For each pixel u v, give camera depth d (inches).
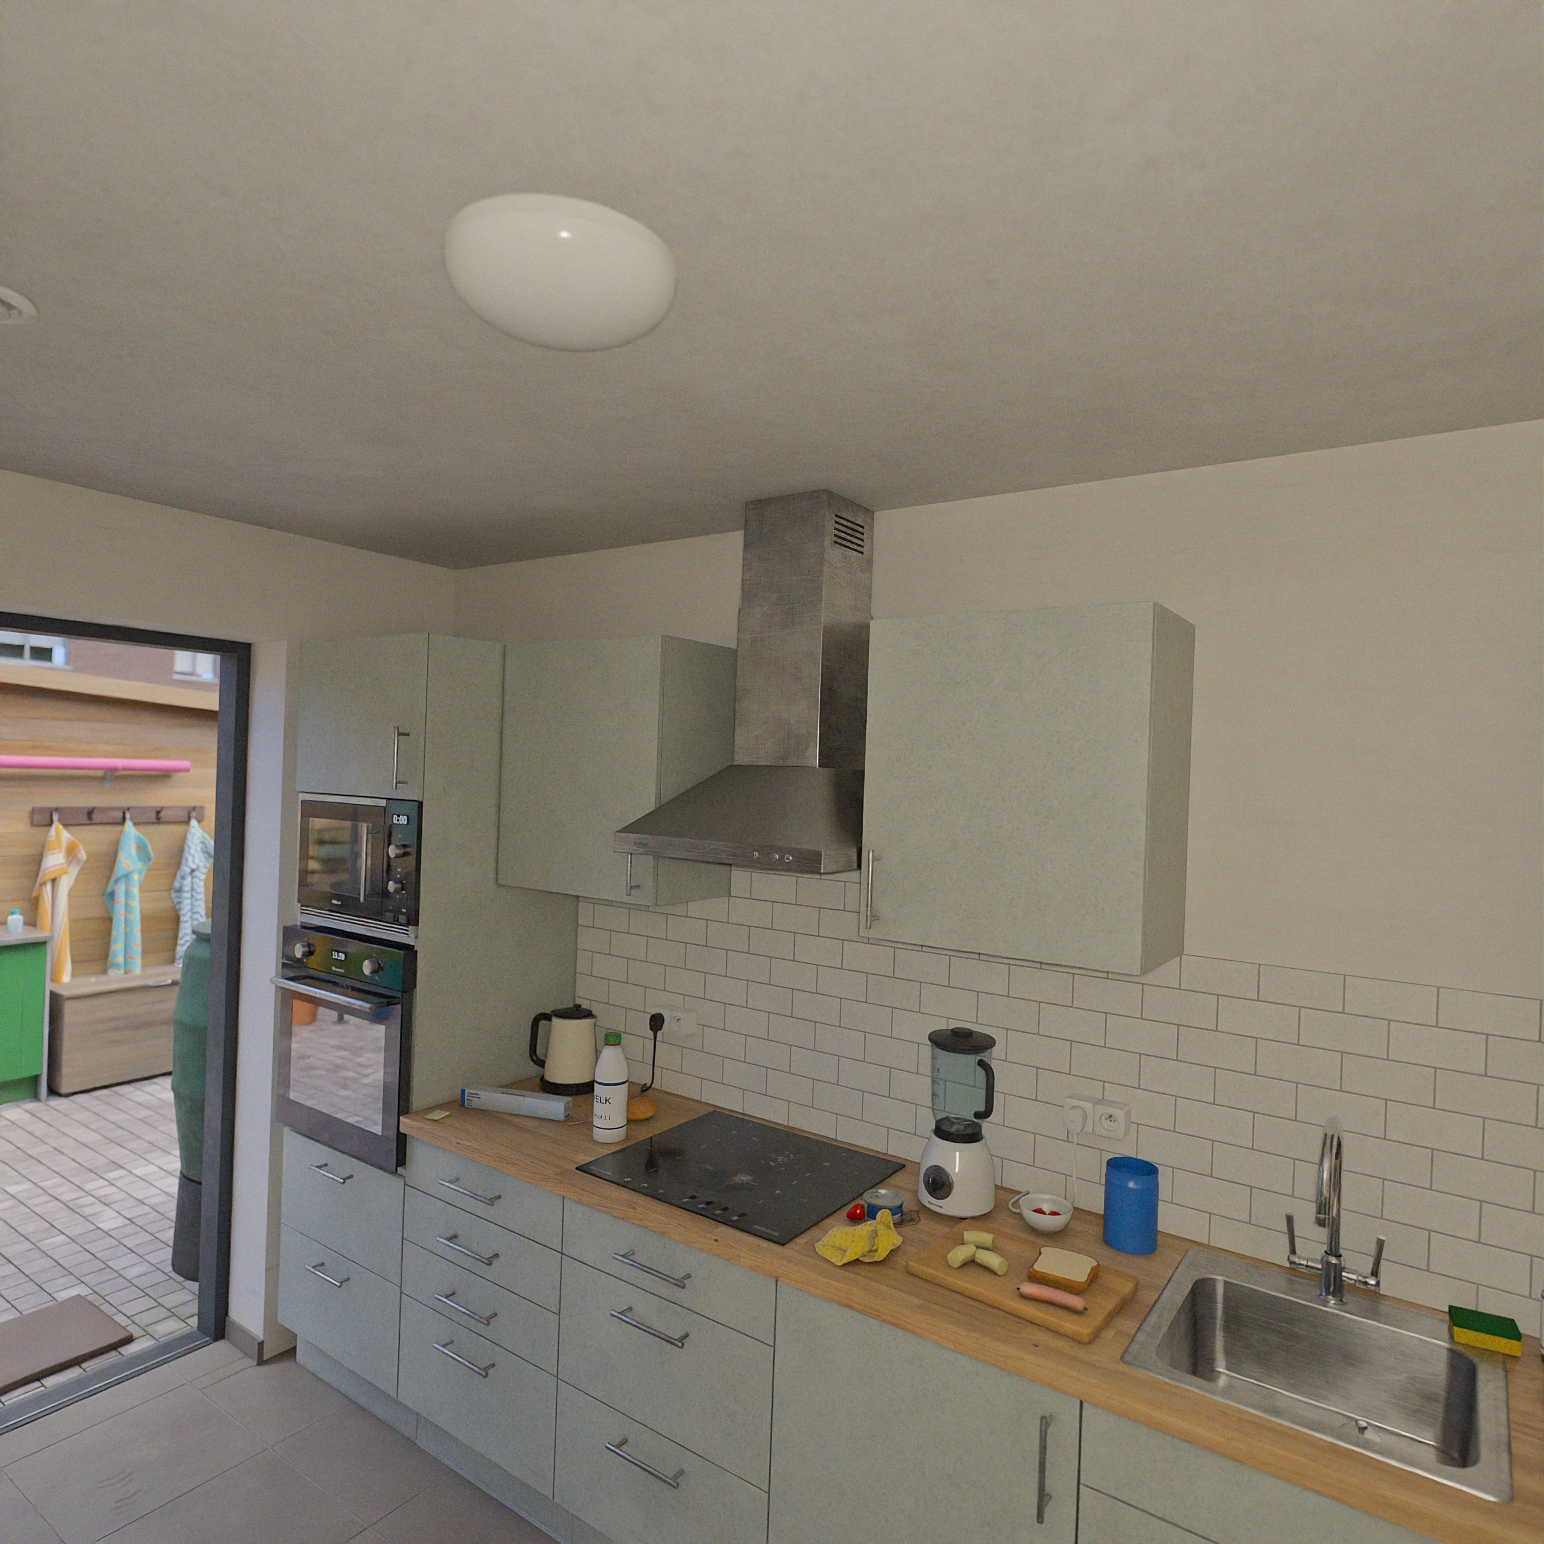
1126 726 72.45
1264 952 78.77
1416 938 72.98
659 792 99.21
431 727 104.68
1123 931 72.30
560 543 119.28
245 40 37.02
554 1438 90.22
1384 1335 68.90
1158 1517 60.30
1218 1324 74.76
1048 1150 88.15
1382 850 74.30
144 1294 132.91
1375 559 74.91
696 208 47.05
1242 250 49.02
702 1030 111.00
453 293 56.47
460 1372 97.94
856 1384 72.31
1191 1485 59.11
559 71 38.08
